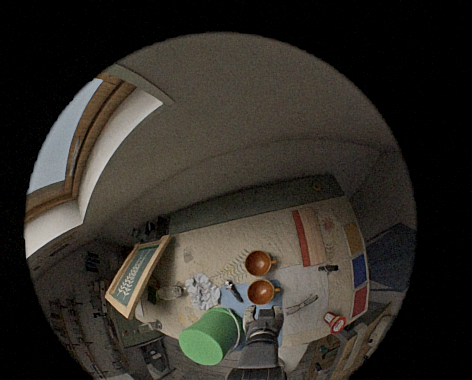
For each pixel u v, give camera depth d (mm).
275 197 479
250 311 182
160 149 190
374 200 275
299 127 182
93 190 153
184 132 163
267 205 482
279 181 517
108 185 196
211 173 458
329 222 342
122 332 615
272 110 124
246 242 460
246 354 66
